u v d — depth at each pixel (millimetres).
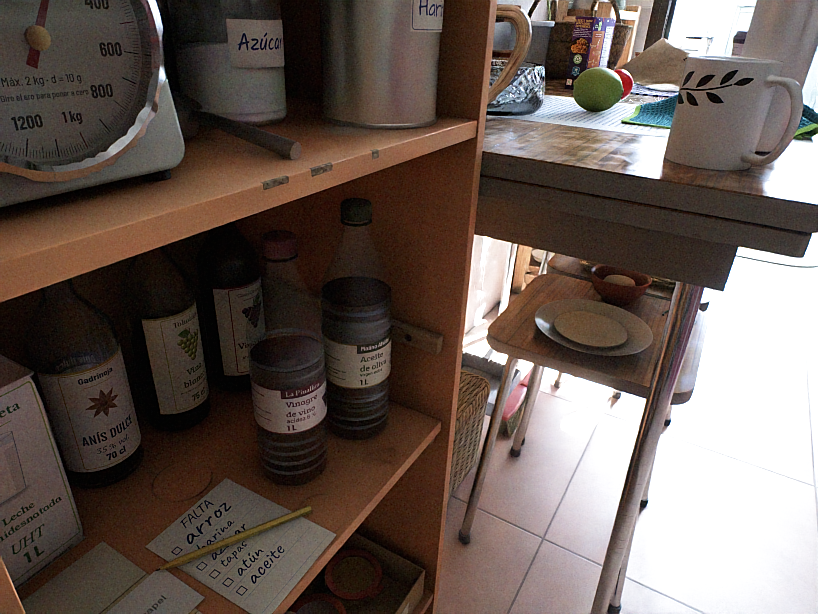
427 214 616
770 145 602
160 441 666
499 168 575
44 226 247
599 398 1485
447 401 706
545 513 1132
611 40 1155
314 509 585
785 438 1369
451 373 685
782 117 589
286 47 628
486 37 512
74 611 476
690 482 1225
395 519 851
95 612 476
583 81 820
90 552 527
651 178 505
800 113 489
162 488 602
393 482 637
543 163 550
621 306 963
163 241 273
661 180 502
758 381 1585
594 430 1368
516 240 697
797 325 1895
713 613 953
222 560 525
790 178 523
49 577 504
